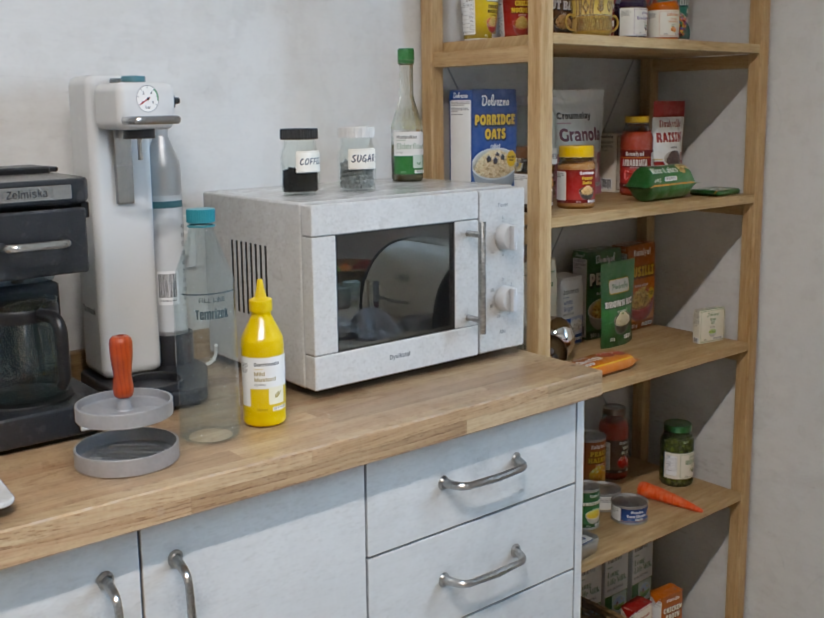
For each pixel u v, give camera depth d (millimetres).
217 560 1298
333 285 1527
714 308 2334
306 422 1433
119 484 1206
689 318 2539
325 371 1537
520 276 1783
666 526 2215
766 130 2308
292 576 1378
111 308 1555
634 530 2196
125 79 1452
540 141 1814
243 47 1814
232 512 1304
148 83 1436
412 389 1591
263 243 1607
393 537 1486
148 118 1398
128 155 1535
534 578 1701
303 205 1501
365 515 1453
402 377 1663
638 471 2549
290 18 1869
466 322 1713
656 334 2433
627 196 2264
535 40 1793
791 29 2229
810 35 2195
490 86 2208
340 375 1556
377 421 1432
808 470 2318
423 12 2030
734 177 2389
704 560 2584
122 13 1665
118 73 1673
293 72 1887
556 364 1729
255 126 1849
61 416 1349
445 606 1573
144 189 1564
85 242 1346
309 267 1505
